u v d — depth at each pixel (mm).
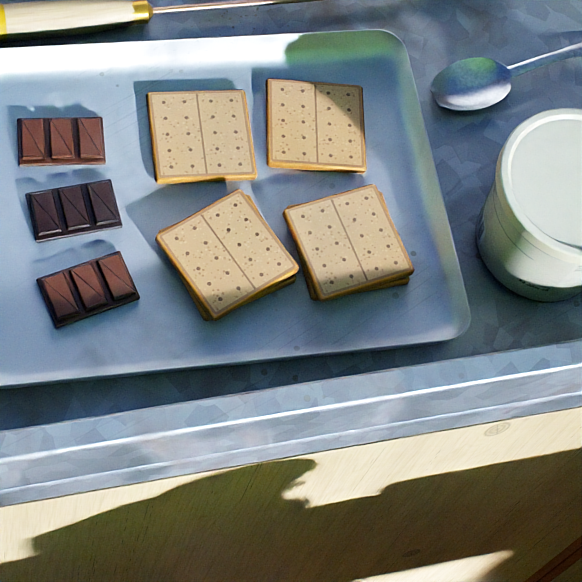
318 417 826
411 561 1237
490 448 970
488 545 1251
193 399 858
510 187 860
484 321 914
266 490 937
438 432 909
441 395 842
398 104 968
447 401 855
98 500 872
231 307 871
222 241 889
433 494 1046
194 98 939
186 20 977
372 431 874
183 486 886
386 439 901
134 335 865
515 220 855
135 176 913
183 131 926
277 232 912
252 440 836
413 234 928
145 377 859
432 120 975
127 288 871
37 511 863
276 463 888
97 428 788
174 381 861
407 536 1148
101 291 867
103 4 948
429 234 928
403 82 970
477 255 934
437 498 1060
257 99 954
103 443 786
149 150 923
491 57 1006
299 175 934
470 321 888
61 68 936
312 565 1163
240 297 875
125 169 914
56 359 851
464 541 1214
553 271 878
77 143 913
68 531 916
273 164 928
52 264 877
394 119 965
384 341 890
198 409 803
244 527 1007
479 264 931
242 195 906
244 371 871
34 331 856
